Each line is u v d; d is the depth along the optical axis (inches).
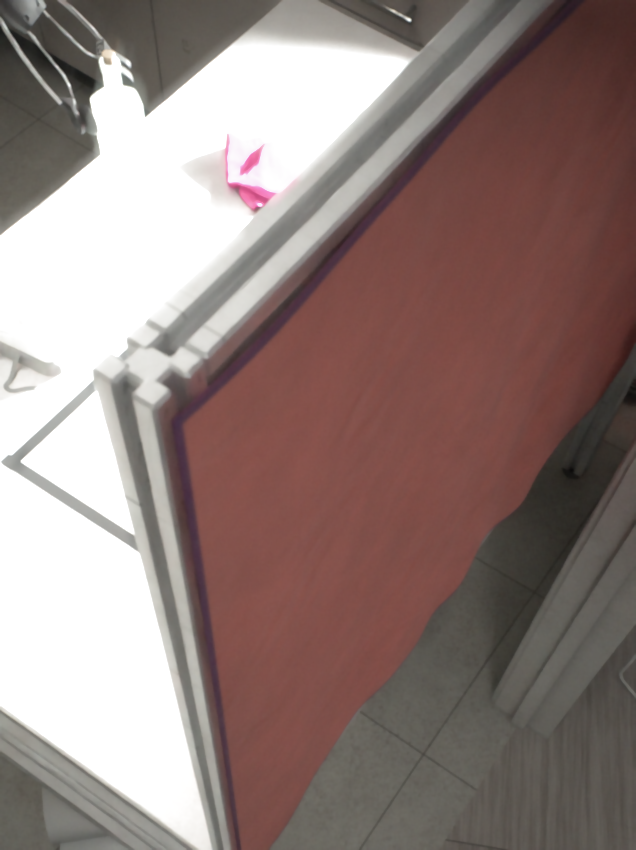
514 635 77.48
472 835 69.56
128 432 14.32
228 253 14.55
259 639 22.12
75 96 105.23
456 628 77.52
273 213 14.99
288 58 66.01
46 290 55.43
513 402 33.63
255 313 14.15
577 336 37.72
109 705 43.70
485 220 20.22
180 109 63.15
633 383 87.61
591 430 80.01
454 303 21.66
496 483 39.87
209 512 15.70
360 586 29.46
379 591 32.88
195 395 13.90
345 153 15.70
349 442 20.32
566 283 29.95
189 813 41.52
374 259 16.15
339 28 67.68
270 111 63.56
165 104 63.28
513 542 81.74
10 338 51.86
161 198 59.41
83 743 42.80
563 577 56.62
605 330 43.20
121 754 42.63
